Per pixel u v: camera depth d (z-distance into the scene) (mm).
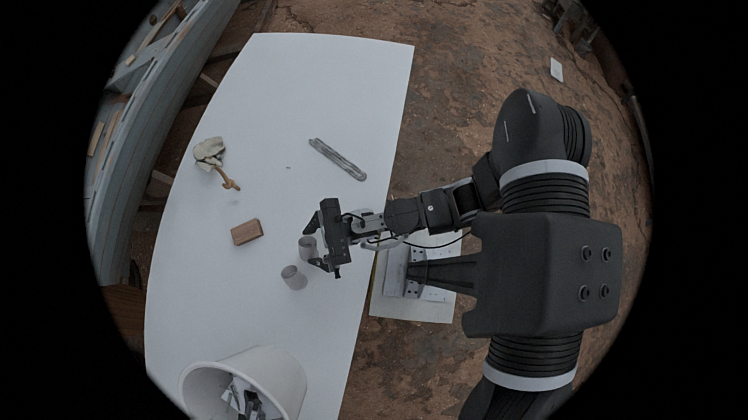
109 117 1059
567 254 136
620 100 1846
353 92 801
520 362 148
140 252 1272
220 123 767
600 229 141
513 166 222
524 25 2056
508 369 153
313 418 502
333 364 559
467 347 1183
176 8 1102
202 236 651
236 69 845
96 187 429
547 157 187
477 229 270
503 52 1858
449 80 1712
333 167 719
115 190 530
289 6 2023
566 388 124
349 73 827
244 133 753
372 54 859
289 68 837
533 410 115
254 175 710
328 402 522
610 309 121
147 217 1288
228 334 569
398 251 876
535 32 2033
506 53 1857
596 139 1623
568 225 142
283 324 588
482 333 203
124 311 808
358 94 798
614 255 134
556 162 180
